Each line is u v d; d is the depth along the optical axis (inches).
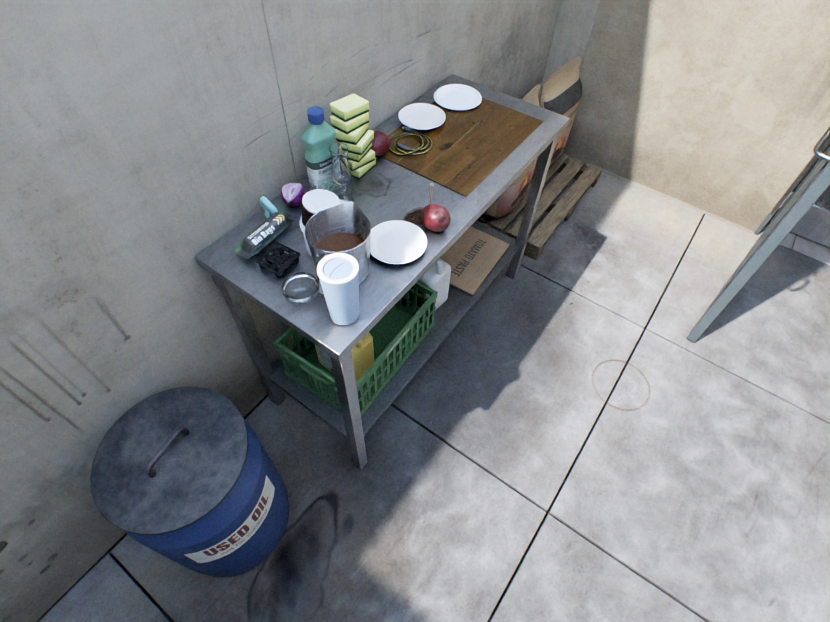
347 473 70.43
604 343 85.46
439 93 70.62
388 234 52.76
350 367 49.17
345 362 47.55
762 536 66.30
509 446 73.53
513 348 84.36
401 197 57.01
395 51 62.09
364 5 53.64
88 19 32.85
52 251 38.58
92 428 50.96
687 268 97.06
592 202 108.71
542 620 59.80
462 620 59.62
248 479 49.29
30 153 33.93
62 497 52.07
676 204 109.10
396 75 64.75
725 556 64.67
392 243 51.94
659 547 65.23
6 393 41.08
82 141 36.44
